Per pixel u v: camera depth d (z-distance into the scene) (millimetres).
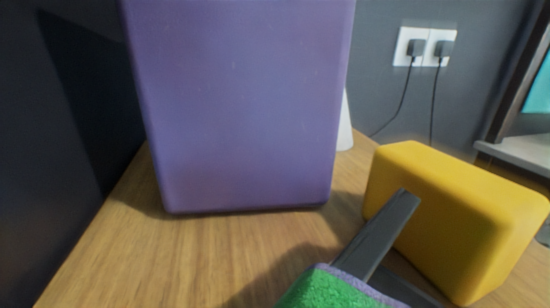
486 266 141
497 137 707
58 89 215
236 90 180
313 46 175
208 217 239
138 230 218
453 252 154
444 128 712
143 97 173
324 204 265
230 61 171
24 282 162
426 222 170
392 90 600
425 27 553
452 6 551
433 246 168
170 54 163
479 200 140
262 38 167
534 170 610
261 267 187
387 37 536
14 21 175
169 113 180
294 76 182
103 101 297
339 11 167
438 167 175
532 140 766
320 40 174
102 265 183
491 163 731
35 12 197
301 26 168
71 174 222
